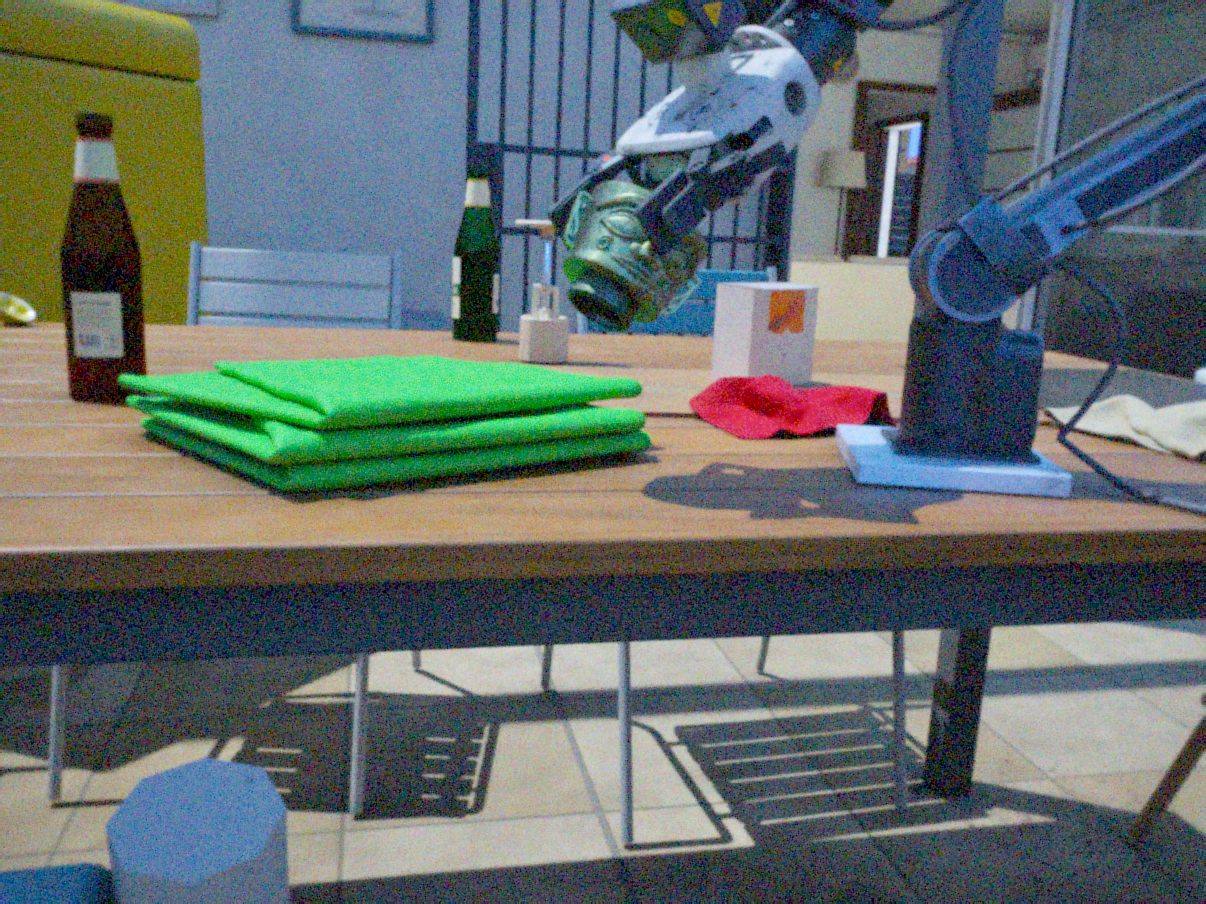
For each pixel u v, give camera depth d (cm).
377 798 167.0
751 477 69.4
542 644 59.1
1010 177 829.1
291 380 68.8
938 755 175.2
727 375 105.5
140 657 54.6
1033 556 60.2
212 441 69.9
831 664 226.8
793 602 61.7
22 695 196.2
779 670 222.5
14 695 196.1
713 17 60.4
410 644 57.5
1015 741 195.5
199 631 55.0
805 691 212.8
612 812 166.0
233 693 200.8
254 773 13.0
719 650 231.6
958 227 74.0
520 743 186.6
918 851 159.1
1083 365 142.3
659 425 86.0
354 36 353.4
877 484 68.6
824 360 135.0
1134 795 178.2
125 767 172.8
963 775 175.0
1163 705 213.8
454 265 137.2
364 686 160.6
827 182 832.0
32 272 203.1
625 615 59.7
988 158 858.6
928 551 58.7
